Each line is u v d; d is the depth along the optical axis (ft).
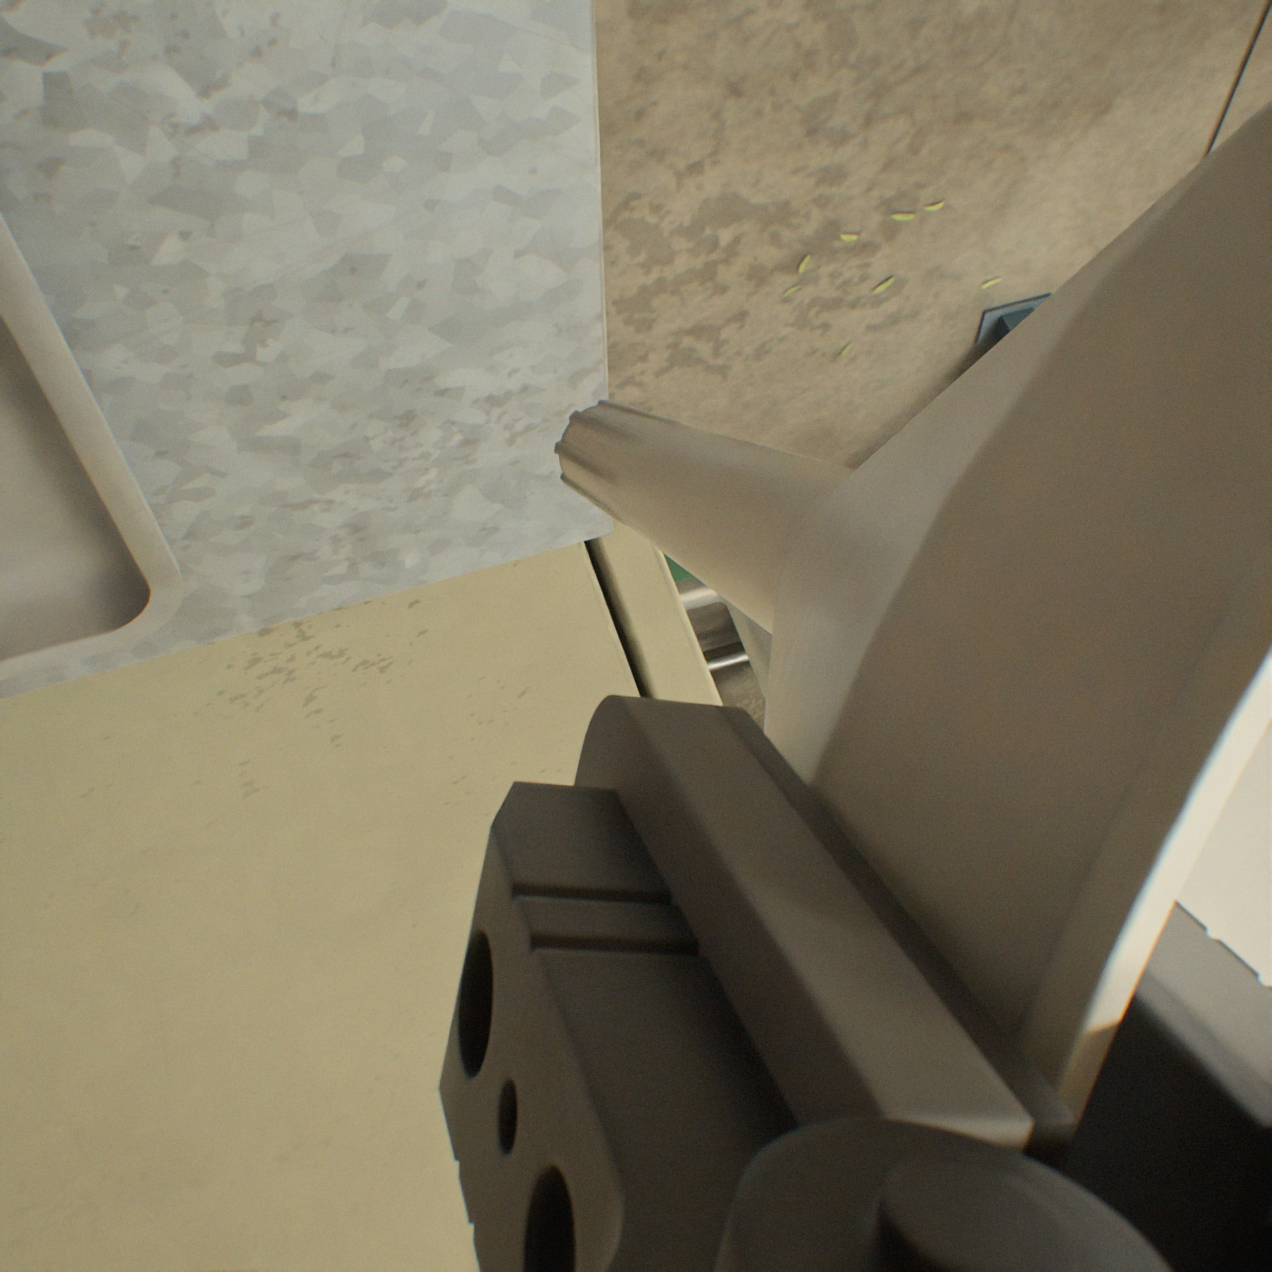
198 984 2.197
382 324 1.273
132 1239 2.036
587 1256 0.165
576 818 0.237
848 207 5.594
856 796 0.227
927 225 5.815
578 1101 0.174
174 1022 2.172
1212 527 0.192
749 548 0.486
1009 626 0.211
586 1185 0.168
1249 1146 0.170
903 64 5.080
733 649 8.257
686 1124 0.169
